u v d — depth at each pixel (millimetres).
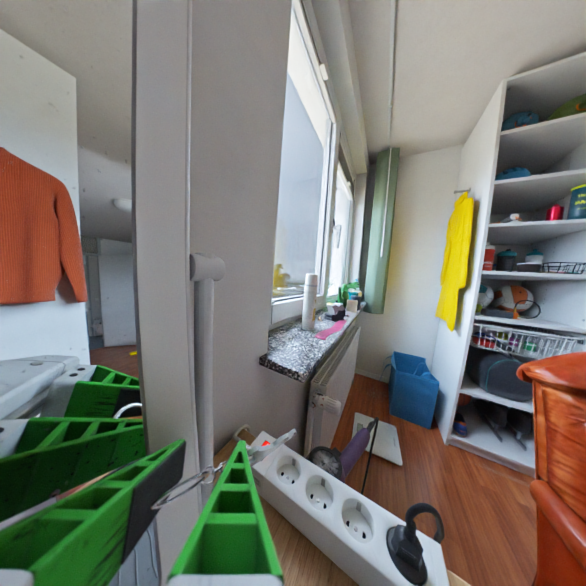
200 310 129
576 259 861
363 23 743
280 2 322
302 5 520
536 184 868
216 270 131
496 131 887
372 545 171
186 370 111
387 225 1489
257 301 371
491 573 564
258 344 390
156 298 94
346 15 676
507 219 954
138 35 79
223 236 276
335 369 740
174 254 102
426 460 963
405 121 1218
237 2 241
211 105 229
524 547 627
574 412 420
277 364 368
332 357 855
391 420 1256
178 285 105
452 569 571
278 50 334
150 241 90
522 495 799
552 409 466
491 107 952
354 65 865
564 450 424
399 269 1660
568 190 887
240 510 60
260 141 322
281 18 330
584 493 380
